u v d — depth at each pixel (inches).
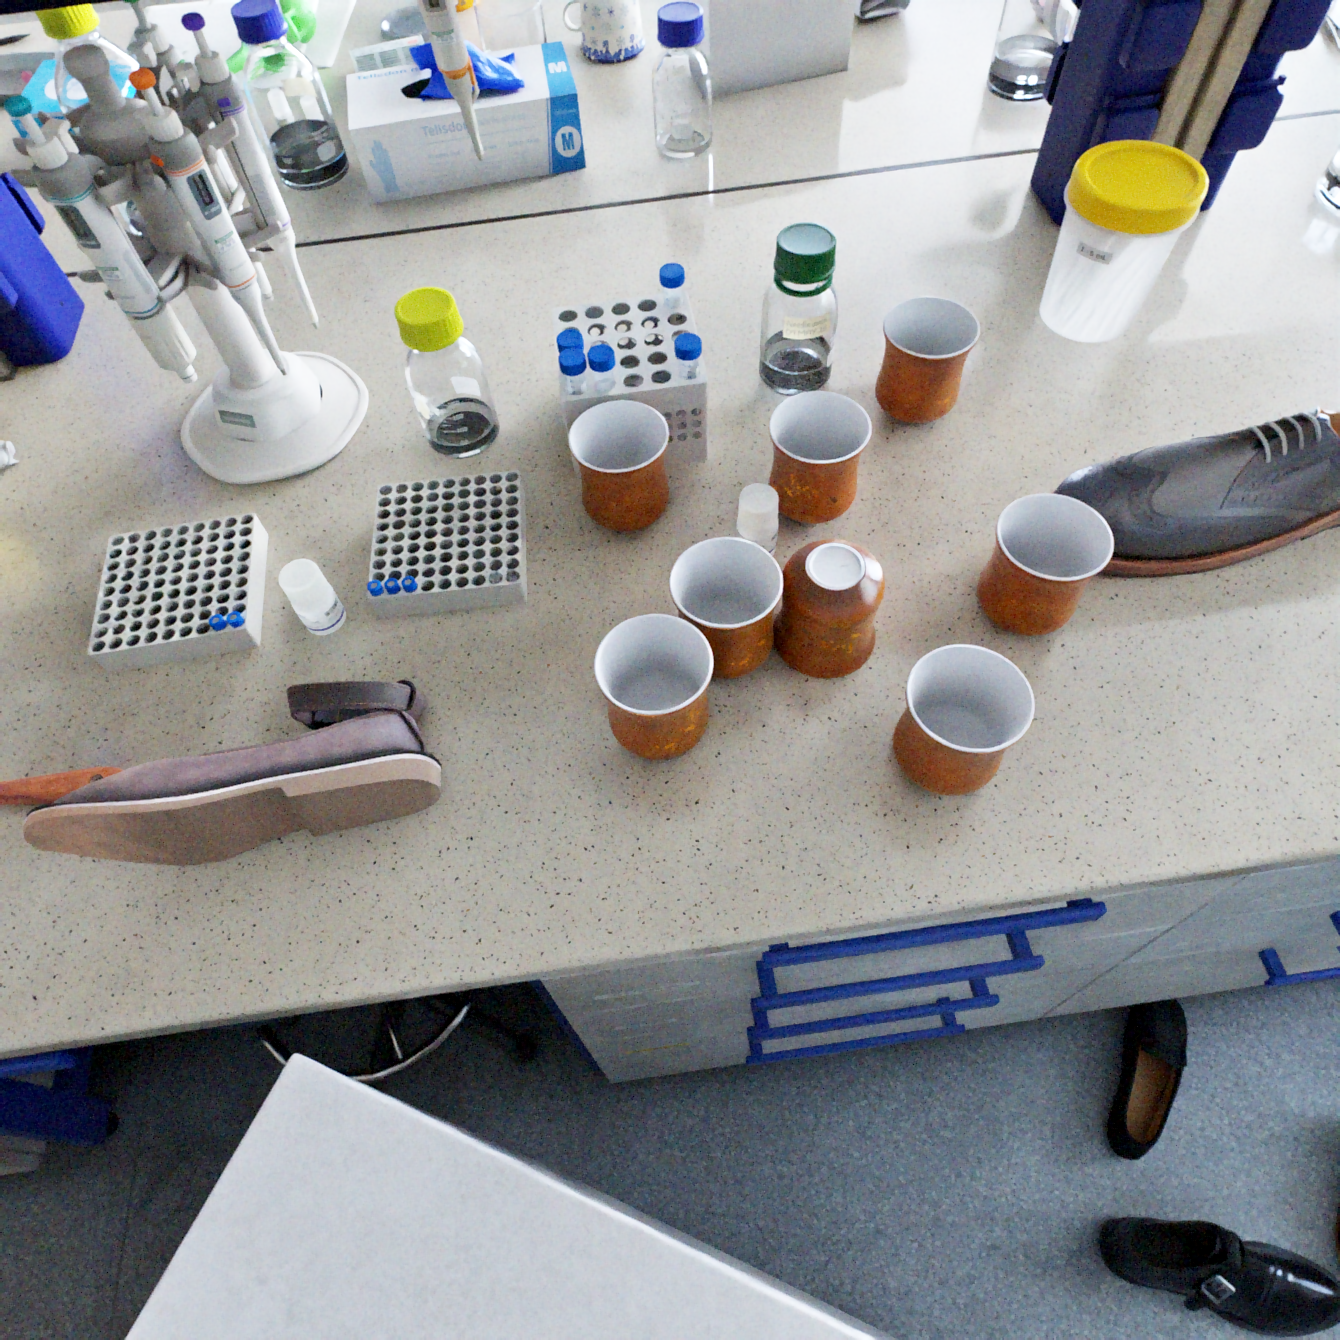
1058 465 32.05
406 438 34.53
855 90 45.84
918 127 43.77
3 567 32.23
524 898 24.90
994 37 47.84
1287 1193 50.32
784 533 31.11
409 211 42.40
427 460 33.86
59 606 31.16
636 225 40.85
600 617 29.69
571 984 31.64
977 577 29.71
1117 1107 51.66
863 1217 50.81
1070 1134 52.38
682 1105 54.28
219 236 26.62
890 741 26.78
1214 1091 53.13
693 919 24.35
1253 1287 45.98
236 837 25.17
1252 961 45.05
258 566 30.90
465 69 25.98
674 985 33.63
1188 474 27.92
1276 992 55.77
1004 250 38.50
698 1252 20.35
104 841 24.17
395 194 42.72
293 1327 19.06
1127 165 31.70
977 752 22.59
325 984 23.98
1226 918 36.37
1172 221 30.55
